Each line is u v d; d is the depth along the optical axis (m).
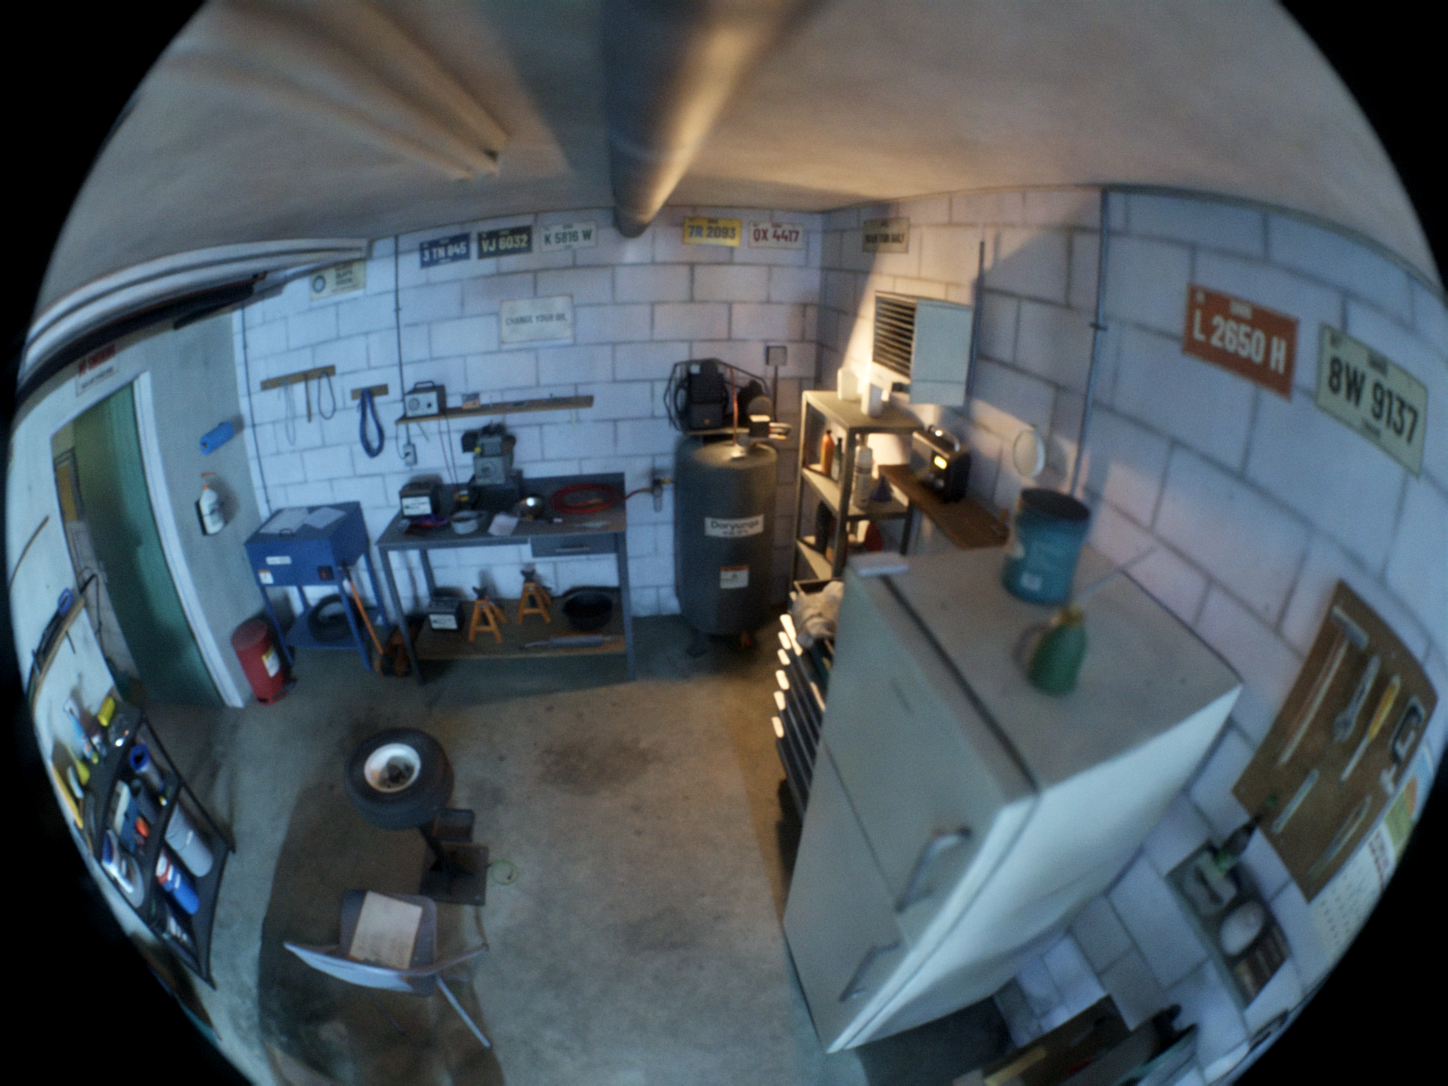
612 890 1.819
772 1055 1.195
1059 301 1.199
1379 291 0.265
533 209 2.289
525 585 3.055
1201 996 0.465
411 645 2.642
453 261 2.468
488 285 2.572
